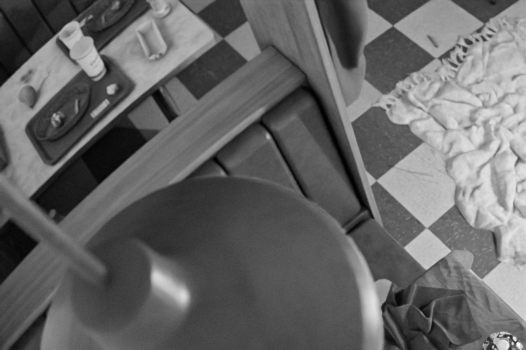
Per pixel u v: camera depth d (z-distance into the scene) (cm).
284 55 166.2
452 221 266.6
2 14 223.2
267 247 52.8
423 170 275.2
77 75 207.6
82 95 205.4
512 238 259.6
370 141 281.3
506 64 288.6
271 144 165.4
